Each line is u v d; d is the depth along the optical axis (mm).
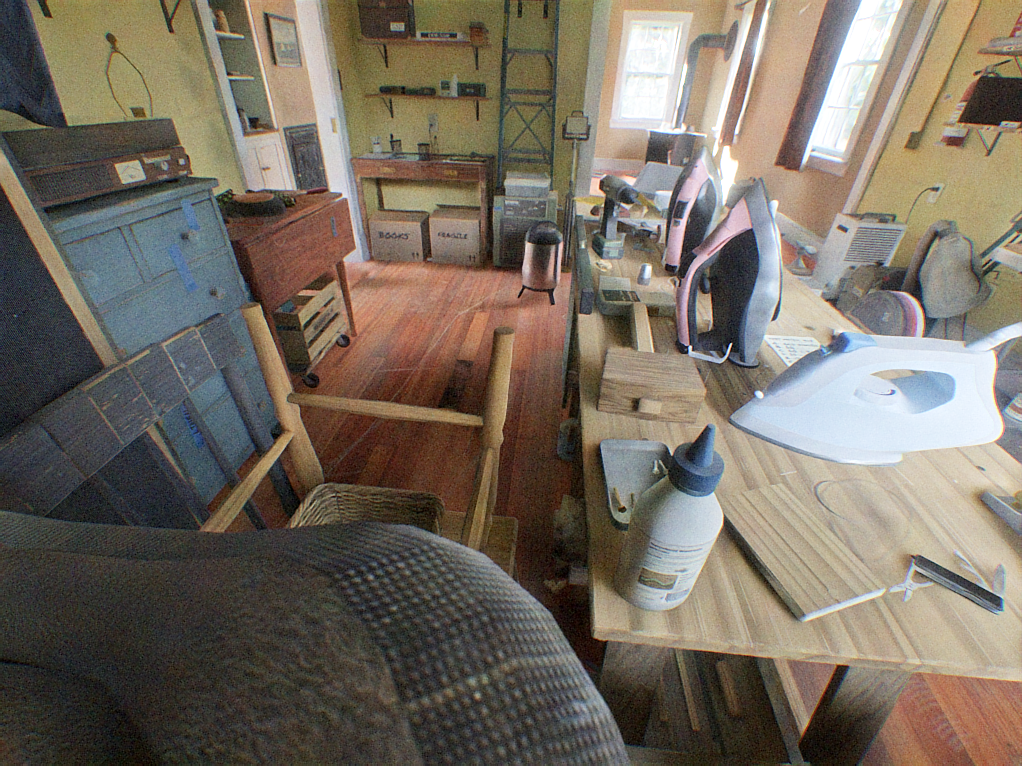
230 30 3743
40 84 501
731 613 372
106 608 168
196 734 108
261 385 1528
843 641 354
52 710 151
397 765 95
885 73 3070
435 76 3035
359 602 116
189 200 1158
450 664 110
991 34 2291
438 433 1741
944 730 948
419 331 2454
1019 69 2067
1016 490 499
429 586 126
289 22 4133
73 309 609
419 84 3072
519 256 3251
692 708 735
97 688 161
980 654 346
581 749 110
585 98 2998
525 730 105
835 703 627
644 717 674
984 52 2030
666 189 2316
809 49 4078
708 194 985
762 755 685
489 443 633
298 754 96
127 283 1004
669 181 2321
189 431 1222
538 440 1723
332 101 2760
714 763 410
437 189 3463
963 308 1896
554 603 1177
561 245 2647
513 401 1932
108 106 1381
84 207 920
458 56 2957
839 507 472
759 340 681
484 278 3157
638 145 7487
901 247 2832
